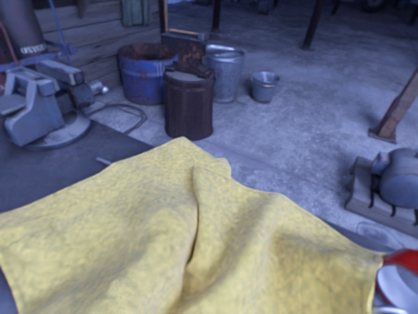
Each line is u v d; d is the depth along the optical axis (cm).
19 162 50.5
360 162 164.3
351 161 184.6
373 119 238.7
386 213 133.8
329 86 299.1
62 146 55.0
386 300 32.9
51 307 26.4
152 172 49.3
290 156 185.4
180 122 185.0
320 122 228.5
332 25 618.6
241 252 31.2
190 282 32.7
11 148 53.9
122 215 39.2
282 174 169.0
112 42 233.1
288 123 223.9
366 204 137.0
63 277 32.1
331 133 214.3
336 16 738.1
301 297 29.6
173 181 47.8
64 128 55.8
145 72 215.3
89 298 24.4
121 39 241.0
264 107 246.2
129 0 218.9
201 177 46.1
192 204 39.8
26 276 32.1
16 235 35.2
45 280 31.9
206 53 162.0
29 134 50.3
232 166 172.7
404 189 123.6
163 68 219.0
